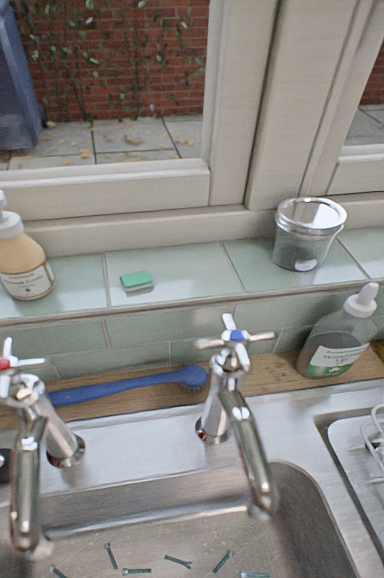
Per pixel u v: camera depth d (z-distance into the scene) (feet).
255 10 1.158
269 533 1.882
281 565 1.789
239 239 1.829
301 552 1.743
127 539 1.862
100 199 1.607
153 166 1.581
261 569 1.778
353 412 1.777
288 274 1.646
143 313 1.564
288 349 2.002
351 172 1.696
